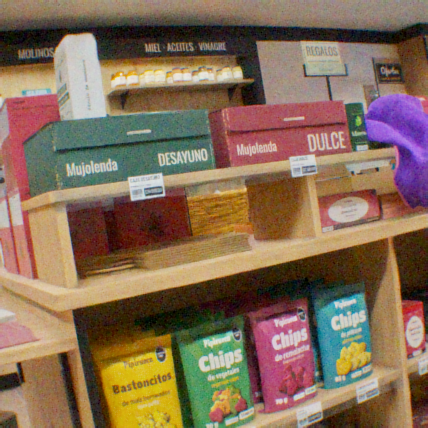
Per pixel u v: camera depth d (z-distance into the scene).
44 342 0.952
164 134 1.058
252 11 4.412
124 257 1.090
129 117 1.027
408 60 5.546
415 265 1.830
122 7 3.859
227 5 4.177
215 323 1.155
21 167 1.199
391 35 5.603
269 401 1.190
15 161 1.194
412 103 1.380
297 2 4.321
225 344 1.136
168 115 1.064
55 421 1.296
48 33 4.010
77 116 1.050
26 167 1.204
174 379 1.090
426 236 1.860
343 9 4.652
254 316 1.192
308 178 1.203
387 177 2.043
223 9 4.261
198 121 1.093
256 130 1.157
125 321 1.373
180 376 1.169
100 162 1.002
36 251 1.144
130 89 4.098
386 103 1.387
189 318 1.285
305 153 1.208
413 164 1.274
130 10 3.951
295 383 1.207
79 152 0.985
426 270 1.855
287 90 4.972
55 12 3.706
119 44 3.955
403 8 4.793
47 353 0.949
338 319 1.271
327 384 1.274
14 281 1.265
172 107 4.437
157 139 1.056
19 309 1.373
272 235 1.342
